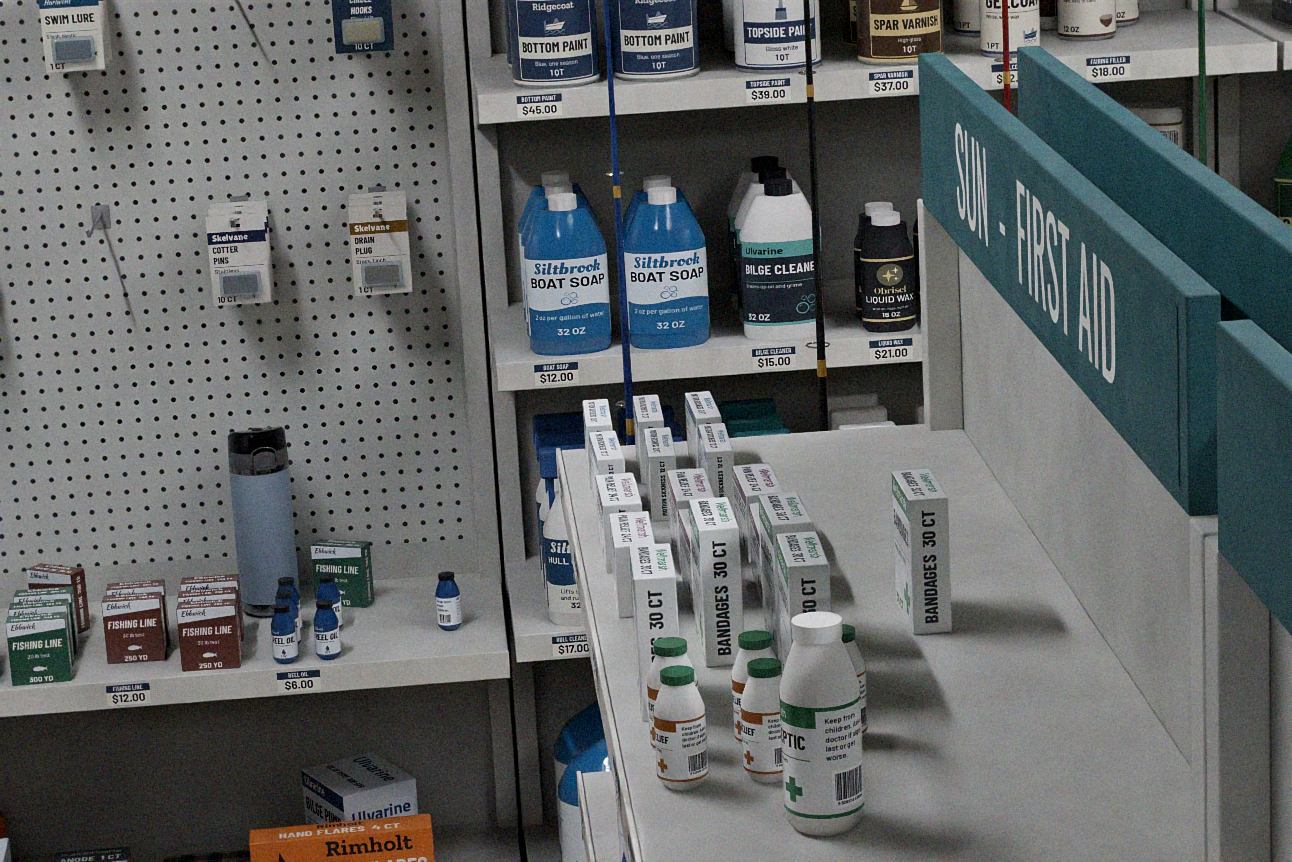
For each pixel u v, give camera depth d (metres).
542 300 4.026
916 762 2.023
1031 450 2.464
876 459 2.702
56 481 4.369
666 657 2.037
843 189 4.351
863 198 4.356
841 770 1.902
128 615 4.137
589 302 4.029
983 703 2.120
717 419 2.655
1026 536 2.470
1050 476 2.394
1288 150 4.231
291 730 4.487
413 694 4.488
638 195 4.093
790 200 4.023
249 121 4.264
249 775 4.500
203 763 4.490
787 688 1.899
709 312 4.231
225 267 4.182
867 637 2.261
